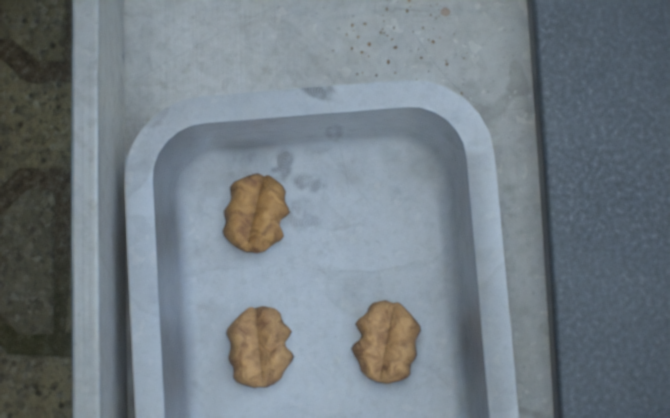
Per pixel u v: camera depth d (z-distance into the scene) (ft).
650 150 2.313
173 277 2.336
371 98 2.323
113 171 2.301
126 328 2.363
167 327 2.289
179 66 2.446
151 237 2.290
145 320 2.265
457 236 2.345
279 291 2.361
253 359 2.299
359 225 2.378
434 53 2.437
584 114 2.328
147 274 2.279
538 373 2.329
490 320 2.249
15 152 5.329
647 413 2.233
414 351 2.299
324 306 2.354
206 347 2.347
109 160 2.269
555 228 2.294
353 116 2.332
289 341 2.345
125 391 2.320
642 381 2.243
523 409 2.319
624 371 2.247
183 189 2.387
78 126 2.192
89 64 2.210
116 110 2.349
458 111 2.314
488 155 2.299
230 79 2.439
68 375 5.165
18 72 5.395
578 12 2.361
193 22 2.460
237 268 2.370
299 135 2.371
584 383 2.245
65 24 5.423
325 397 2.326
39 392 5.156
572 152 2.316
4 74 5.389
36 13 5.432
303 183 2.394
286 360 2.301
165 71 2.445
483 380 2.243
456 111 2.315
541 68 2.345
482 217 2.280
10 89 5.377
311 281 2.362
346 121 2.344
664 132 2.318
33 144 5.333
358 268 2.364
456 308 2.336
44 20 5.425
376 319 2.302
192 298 2.359
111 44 2.325
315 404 2.324
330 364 2.335
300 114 2.321
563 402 2.241
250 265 2.370
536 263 2.364
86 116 2.194
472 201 2.286
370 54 2.440
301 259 2.370
